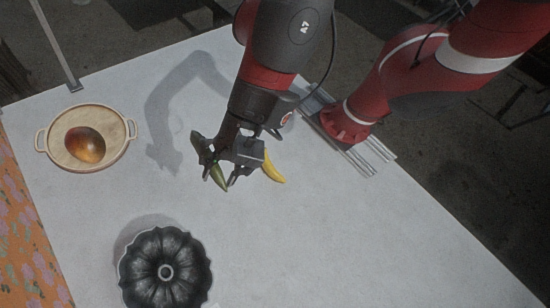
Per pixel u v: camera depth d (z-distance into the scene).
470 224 1.530
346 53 2.221
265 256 0.653
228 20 1.772
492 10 0.301
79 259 0.624
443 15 2.419
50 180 0.714
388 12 2.589
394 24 2.492
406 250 0.682
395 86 0.487
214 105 0.878
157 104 0.865
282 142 0.823
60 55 0.736
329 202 0.734
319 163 0.794
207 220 0.688
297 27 0.240
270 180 0.756
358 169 0.787
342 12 2.524
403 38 0.500
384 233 0.700
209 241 0.663
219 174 0.456
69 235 0.648
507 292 0.644
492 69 0.345
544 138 1.912
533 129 1.948
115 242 0.647
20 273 0.433
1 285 0.368
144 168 0.749
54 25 2.153
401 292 0.631
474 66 0.350
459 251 0.689
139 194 0.711
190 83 0.919
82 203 0.689
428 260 0.672
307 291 0.620
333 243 0.679
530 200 1.638
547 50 2.109
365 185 0.768
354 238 0.689
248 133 0.322
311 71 2.080
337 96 1.961
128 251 0.568
